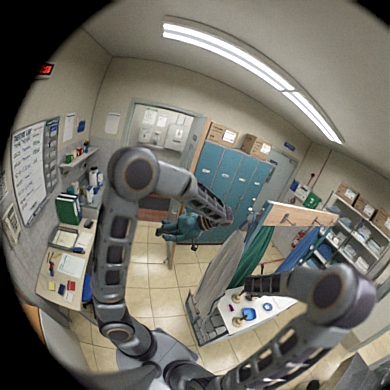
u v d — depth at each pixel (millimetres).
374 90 383
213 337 924
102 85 894
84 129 996
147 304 1305
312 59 505
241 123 2121
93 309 767
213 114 1875
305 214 788
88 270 995
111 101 1116
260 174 2278
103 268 208
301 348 132
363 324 1171
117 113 1261
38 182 357
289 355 135
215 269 860
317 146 2793
